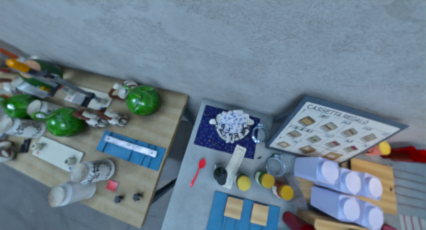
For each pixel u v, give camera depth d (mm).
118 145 588
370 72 252
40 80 511
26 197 1183
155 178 550
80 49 492
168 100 675
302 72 320
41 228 1096
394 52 195
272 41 262
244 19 234
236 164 575
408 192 529
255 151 596
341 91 340
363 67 247
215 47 322
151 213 1198
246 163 578
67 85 460
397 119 369
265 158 586
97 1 260
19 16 362
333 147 496
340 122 402
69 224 1126
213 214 505
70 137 599
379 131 385
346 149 486
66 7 290
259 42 274
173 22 279
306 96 369
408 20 150
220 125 487
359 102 357
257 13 217
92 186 513
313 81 338
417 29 155
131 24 310
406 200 517
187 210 512
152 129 622
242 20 237
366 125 383
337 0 162
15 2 307
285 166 575
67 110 524
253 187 545
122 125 588
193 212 510
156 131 620
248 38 272
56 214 1148
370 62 231
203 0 218
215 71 422
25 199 1176
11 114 513
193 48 345
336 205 401
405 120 360
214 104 672
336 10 174
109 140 583
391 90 274
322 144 498
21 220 1109
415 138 443
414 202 513
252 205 517
